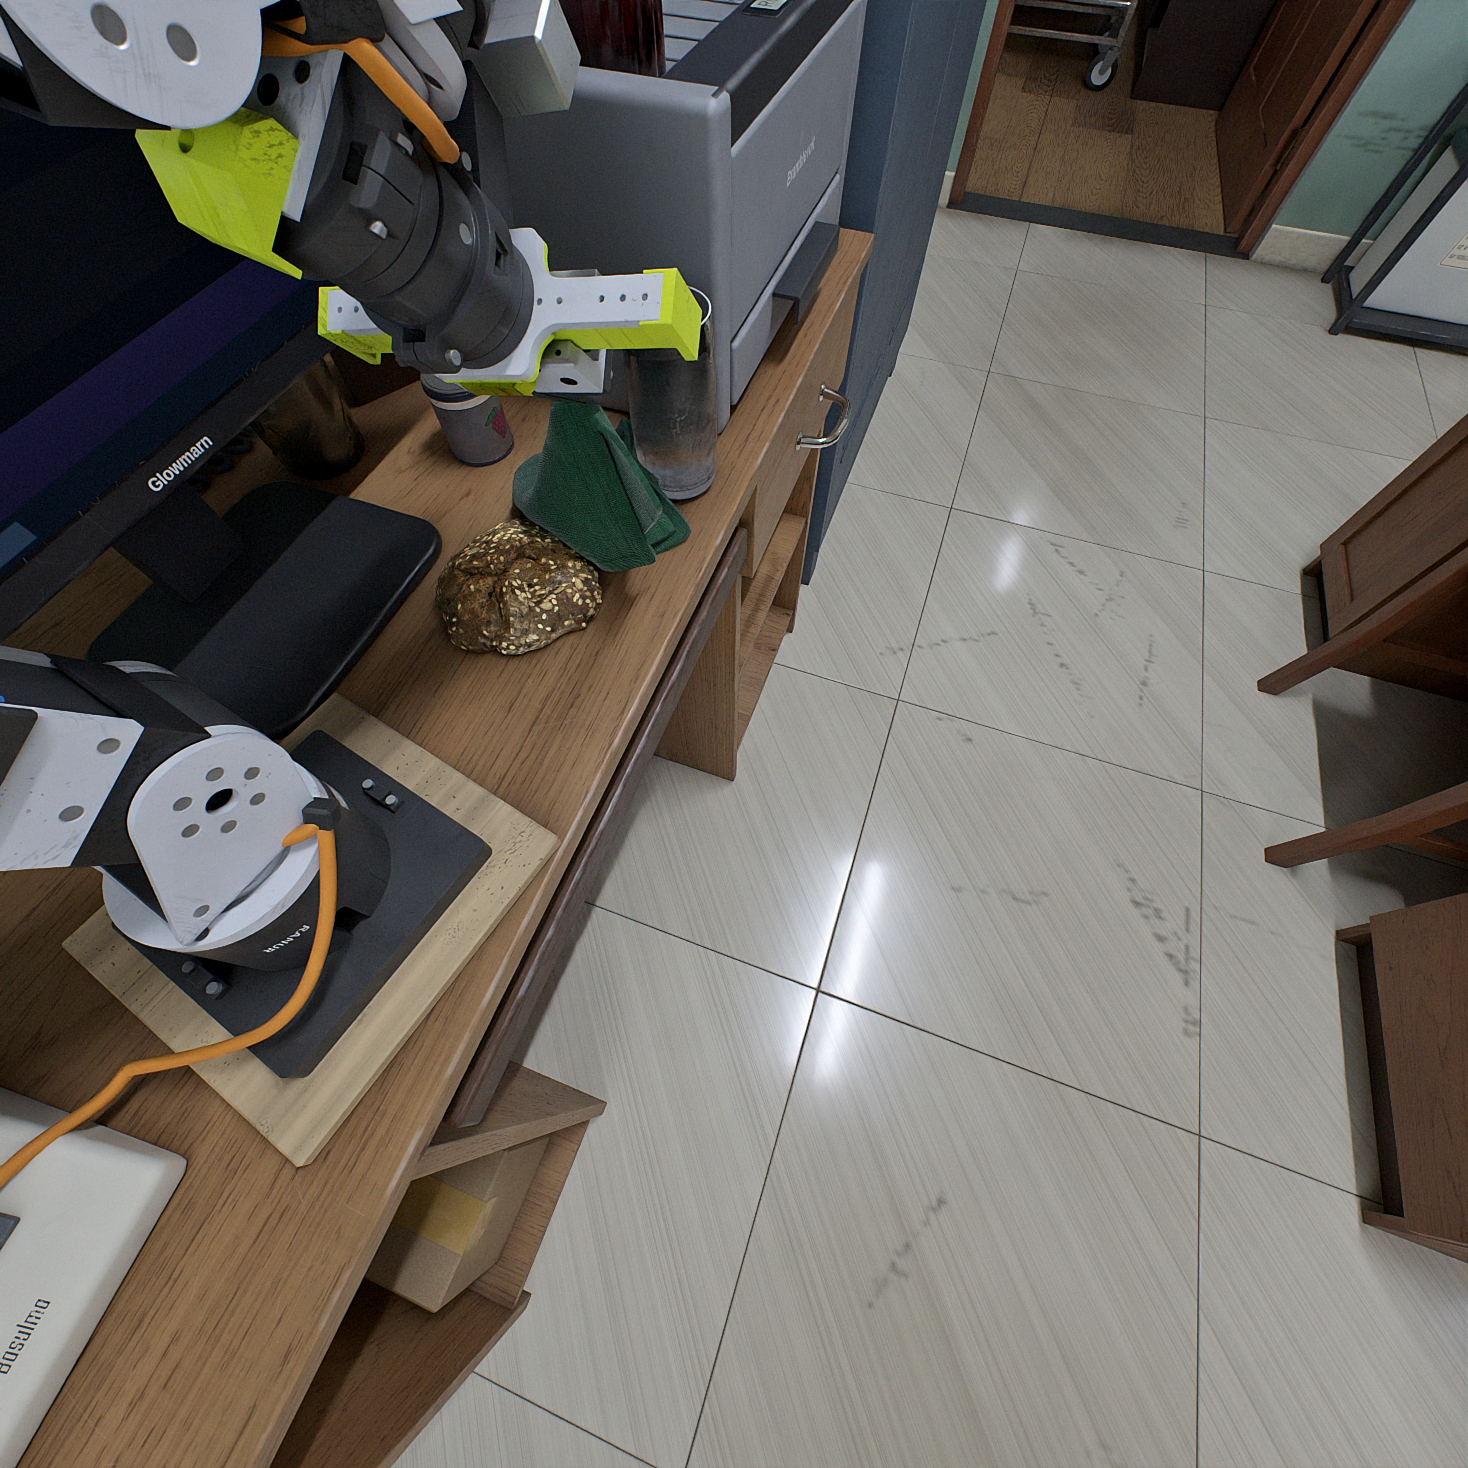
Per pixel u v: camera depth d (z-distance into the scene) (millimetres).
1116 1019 1029
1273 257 2131
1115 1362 832
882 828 1182
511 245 250
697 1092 976
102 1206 281
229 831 254
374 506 508
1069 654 1374
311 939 310
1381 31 1718
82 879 375
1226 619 1422
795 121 501
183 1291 287
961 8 964
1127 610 1433
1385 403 1795
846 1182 923
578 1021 1023
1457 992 858
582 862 462
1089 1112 967
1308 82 1939
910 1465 786
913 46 725
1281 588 1466
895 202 932
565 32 243
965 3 986
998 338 1936
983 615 1424
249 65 155
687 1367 827
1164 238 2228
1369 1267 881
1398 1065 903
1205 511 1585
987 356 1891
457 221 227
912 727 1285
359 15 163
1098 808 1204
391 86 177
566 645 459
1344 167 1916
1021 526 1557
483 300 245
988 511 1580
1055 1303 860
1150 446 1701
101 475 323
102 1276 275
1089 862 1153
